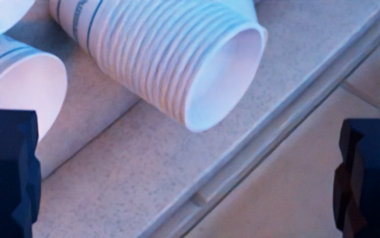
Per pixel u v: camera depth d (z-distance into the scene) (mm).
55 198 742
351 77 871
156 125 797
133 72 588
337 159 803
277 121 831
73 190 748
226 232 748
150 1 581
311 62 855
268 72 844
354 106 846
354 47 899
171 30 567
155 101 587
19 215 120
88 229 723
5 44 551
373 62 885
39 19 631
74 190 748
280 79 839
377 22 924
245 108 814
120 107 796
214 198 771
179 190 751
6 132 120
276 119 832
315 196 775
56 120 722
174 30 566
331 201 772
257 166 795
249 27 576
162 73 569
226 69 632
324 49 867
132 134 790
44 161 741
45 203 738
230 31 561
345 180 130
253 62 622
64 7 615
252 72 624
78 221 727
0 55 539
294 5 908
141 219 731
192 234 746
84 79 723
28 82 601
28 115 124
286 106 843
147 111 808
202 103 626
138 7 579
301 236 747
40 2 621
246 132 795
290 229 752
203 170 766
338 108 843
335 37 879
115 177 758
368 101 850
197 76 555
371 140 121
